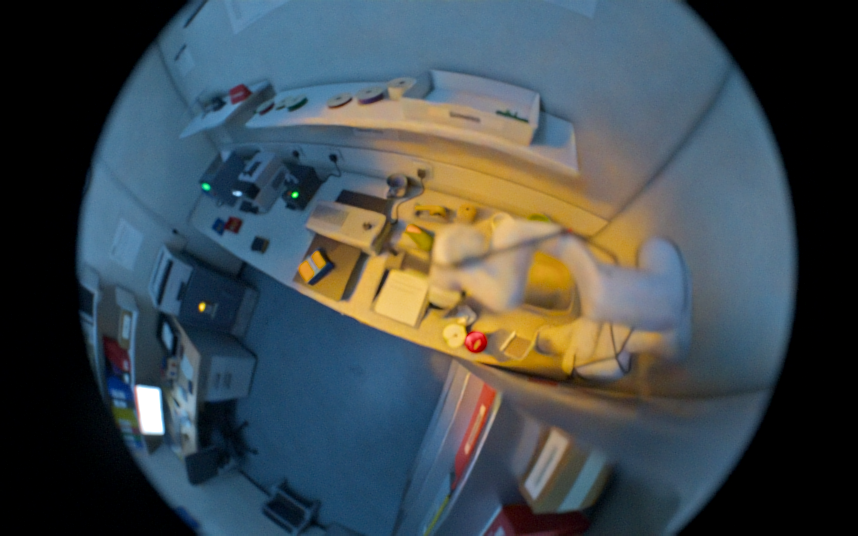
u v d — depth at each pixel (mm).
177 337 836
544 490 204
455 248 303
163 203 713
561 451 238
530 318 803
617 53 226
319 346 1594
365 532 910
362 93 473
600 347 408
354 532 885
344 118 468
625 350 359
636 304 206
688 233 307
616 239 670
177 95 412
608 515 152
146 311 623
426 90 496
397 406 1447
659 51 137
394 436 1355
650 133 353
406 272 862
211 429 823
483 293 306
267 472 1070
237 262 1721
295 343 1592
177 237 937
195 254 1170
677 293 176
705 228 244
